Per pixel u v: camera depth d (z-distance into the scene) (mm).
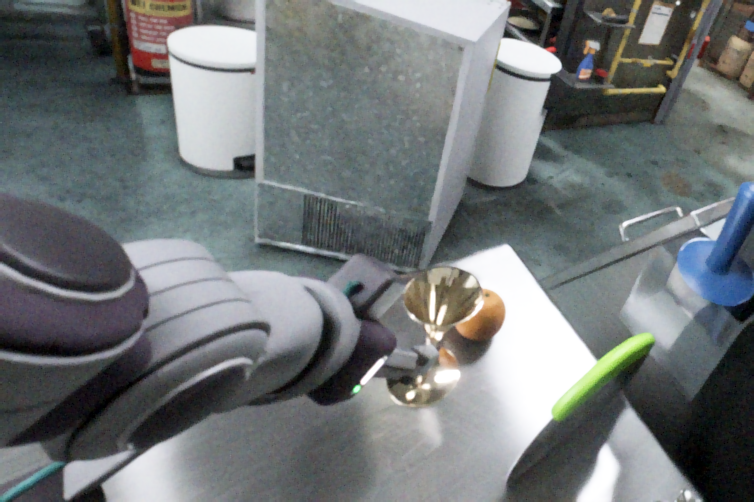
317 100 1167
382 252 1421
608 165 2549
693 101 4036
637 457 425
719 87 4731
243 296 129
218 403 121
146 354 102
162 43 1550
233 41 1460
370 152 1251
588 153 2577
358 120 1202
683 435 621
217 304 119
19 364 72
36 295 75
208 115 1434
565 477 389
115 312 86
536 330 498
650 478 414
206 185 1484
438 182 1315
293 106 1170
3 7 1575
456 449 376
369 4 1072
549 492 375
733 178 3017
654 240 625
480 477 366
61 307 78
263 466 323
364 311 203
